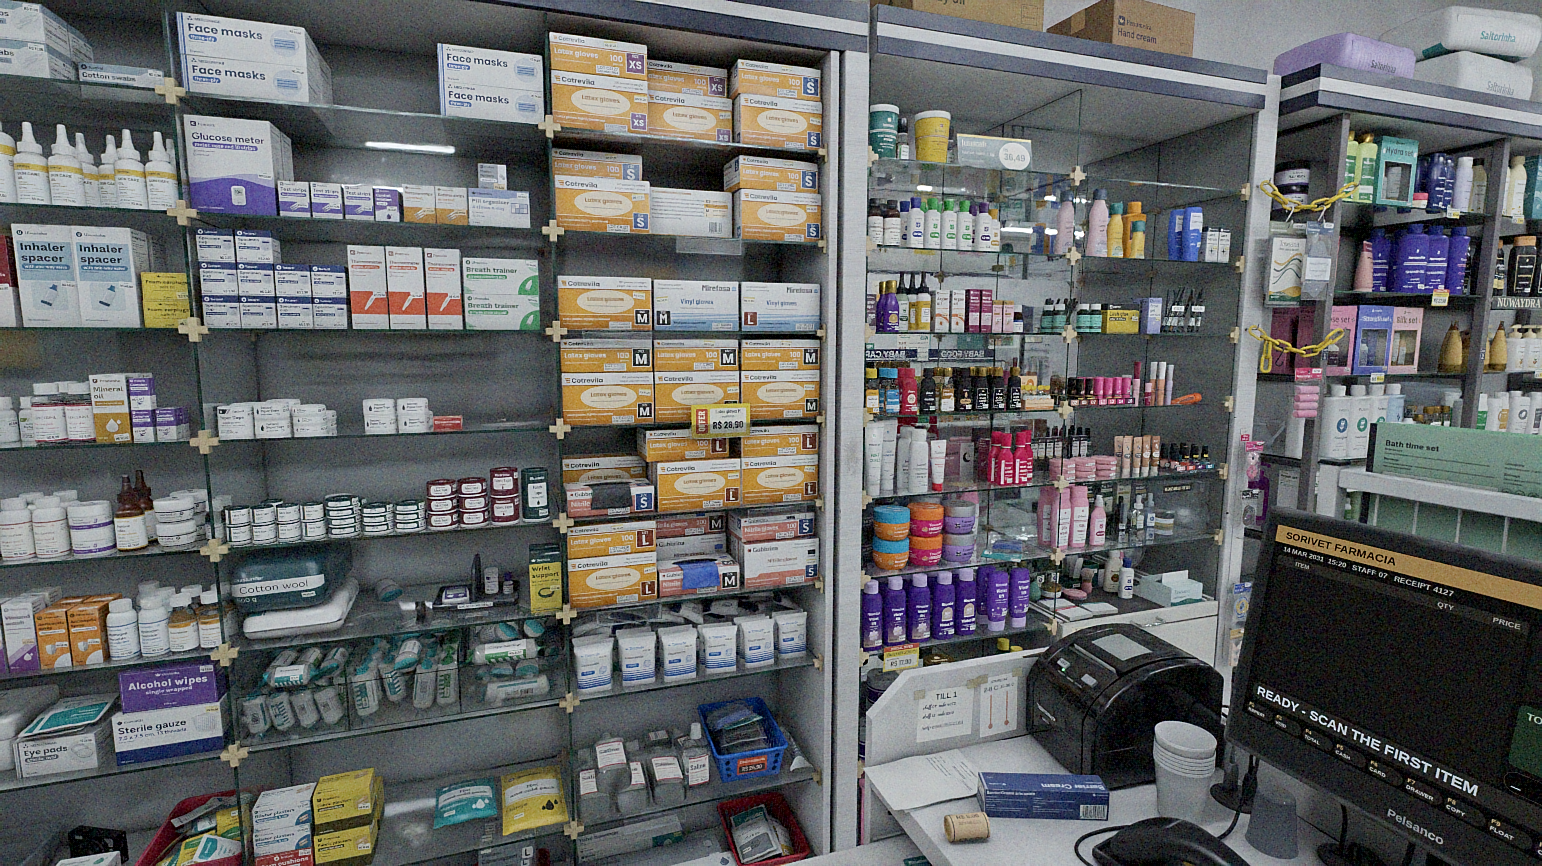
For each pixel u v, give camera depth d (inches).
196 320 50.23
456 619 68.56
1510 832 21.15
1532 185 94.46
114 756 62.08
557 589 61.48
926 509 72.92
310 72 52.66
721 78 63.86
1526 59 95.60
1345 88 77.32
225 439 62.07
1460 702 22.52
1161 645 37.58
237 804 61.31
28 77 46.65
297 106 51.90
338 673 64.92
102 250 48.81
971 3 68.63
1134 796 34.77
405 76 63.34
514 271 57.48
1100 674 36.11
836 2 61.91
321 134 58.97
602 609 74.59
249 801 61.80
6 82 47.13
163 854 57.25
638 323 60.99
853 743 70.75
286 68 51.24
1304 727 26.59
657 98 61.30
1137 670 35.36
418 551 68.16
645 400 61.95
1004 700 39.54
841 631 68.85
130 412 50.60
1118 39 74.05
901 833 38.09
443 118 54.67
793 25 60.94
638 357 61.52
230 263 51.45
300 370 63.30
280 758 66.33
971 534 74.94
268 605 54.97
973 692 38.78
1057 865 30.19
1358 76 77.85
